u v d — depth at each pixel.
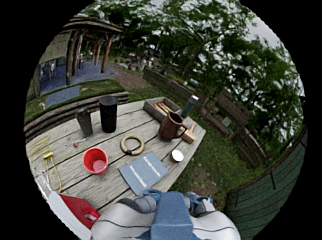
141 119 0.647
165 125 0.513
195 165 1.429
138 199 0.058
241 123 2.318
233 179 1.433
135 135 0.489
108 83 1.621
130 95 2.319
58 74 1.411
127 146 0.438
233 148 2.484
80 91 1.043
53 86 0.944
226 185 1.252
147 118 0.684
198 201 0.073
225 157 1.969
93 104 1.178
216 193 1.067
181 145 0.615
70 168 0.189
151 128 0.620
